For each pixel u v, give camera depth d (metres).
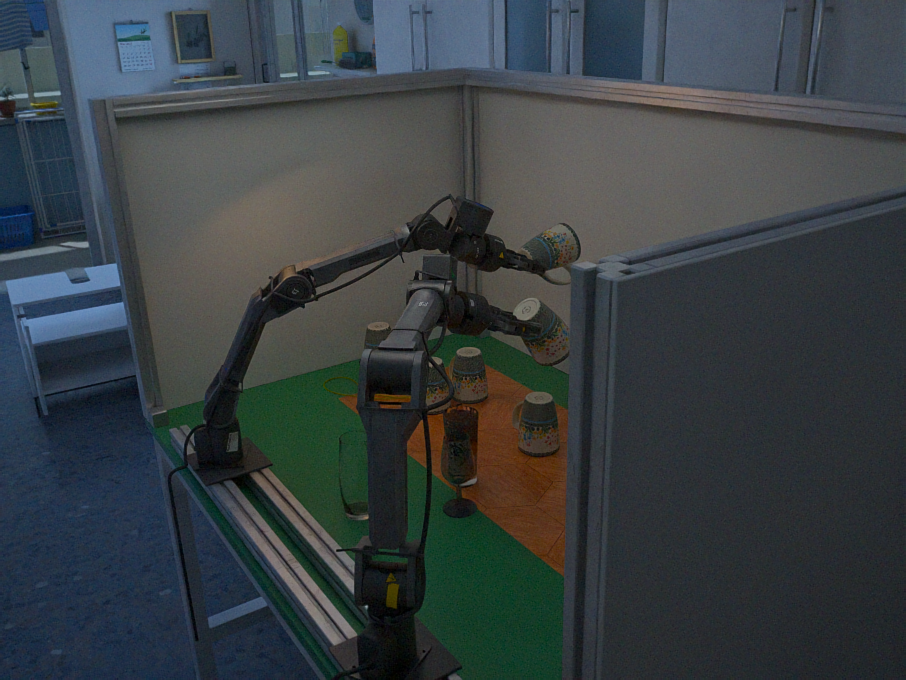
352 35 4.640
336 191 2.131
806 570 0.776
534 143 2.083
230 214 1.998
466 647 1.271
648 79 2.390
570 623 0.664
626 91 1.746
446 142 2.265
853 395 0.731
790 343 0.655
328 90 2.008
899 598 0.910
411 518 1.593
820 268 0.648
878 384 0.749
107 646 2.502
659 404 0.588
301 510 1.556
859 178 1.396
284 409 2.037
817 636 0.828
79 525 3.098
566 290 2.106
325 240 2.154
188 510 2.098
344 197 2.148
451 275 1.454
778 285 0.625
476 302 1.476
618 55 2.481
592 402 0.594
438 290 1.350
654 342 0.567
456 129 2.271
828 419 0.719
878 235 0.679
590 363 0.583
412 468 1.763
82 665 2.431
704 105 1.578
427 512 1.106
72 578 2.808
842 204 0.702
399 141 2.187
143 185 1.870
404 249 1.630
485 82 2.127
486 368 2.225
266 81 5.922
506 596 1.377
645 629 0.660
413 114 2.187
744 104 1.514
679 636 0.690
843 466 0.757
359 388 1.116
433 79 2.154
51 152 7.129
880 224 0.676
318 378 2.200
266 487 1.633
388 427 1.088
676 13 2.253
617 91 1.768
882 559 0.858
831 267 0.656
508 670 1.225
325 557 1.421
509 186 2.208
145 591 2.735
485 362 2.264
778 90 2.004
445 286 1.370
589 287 0.562
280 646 2.483
